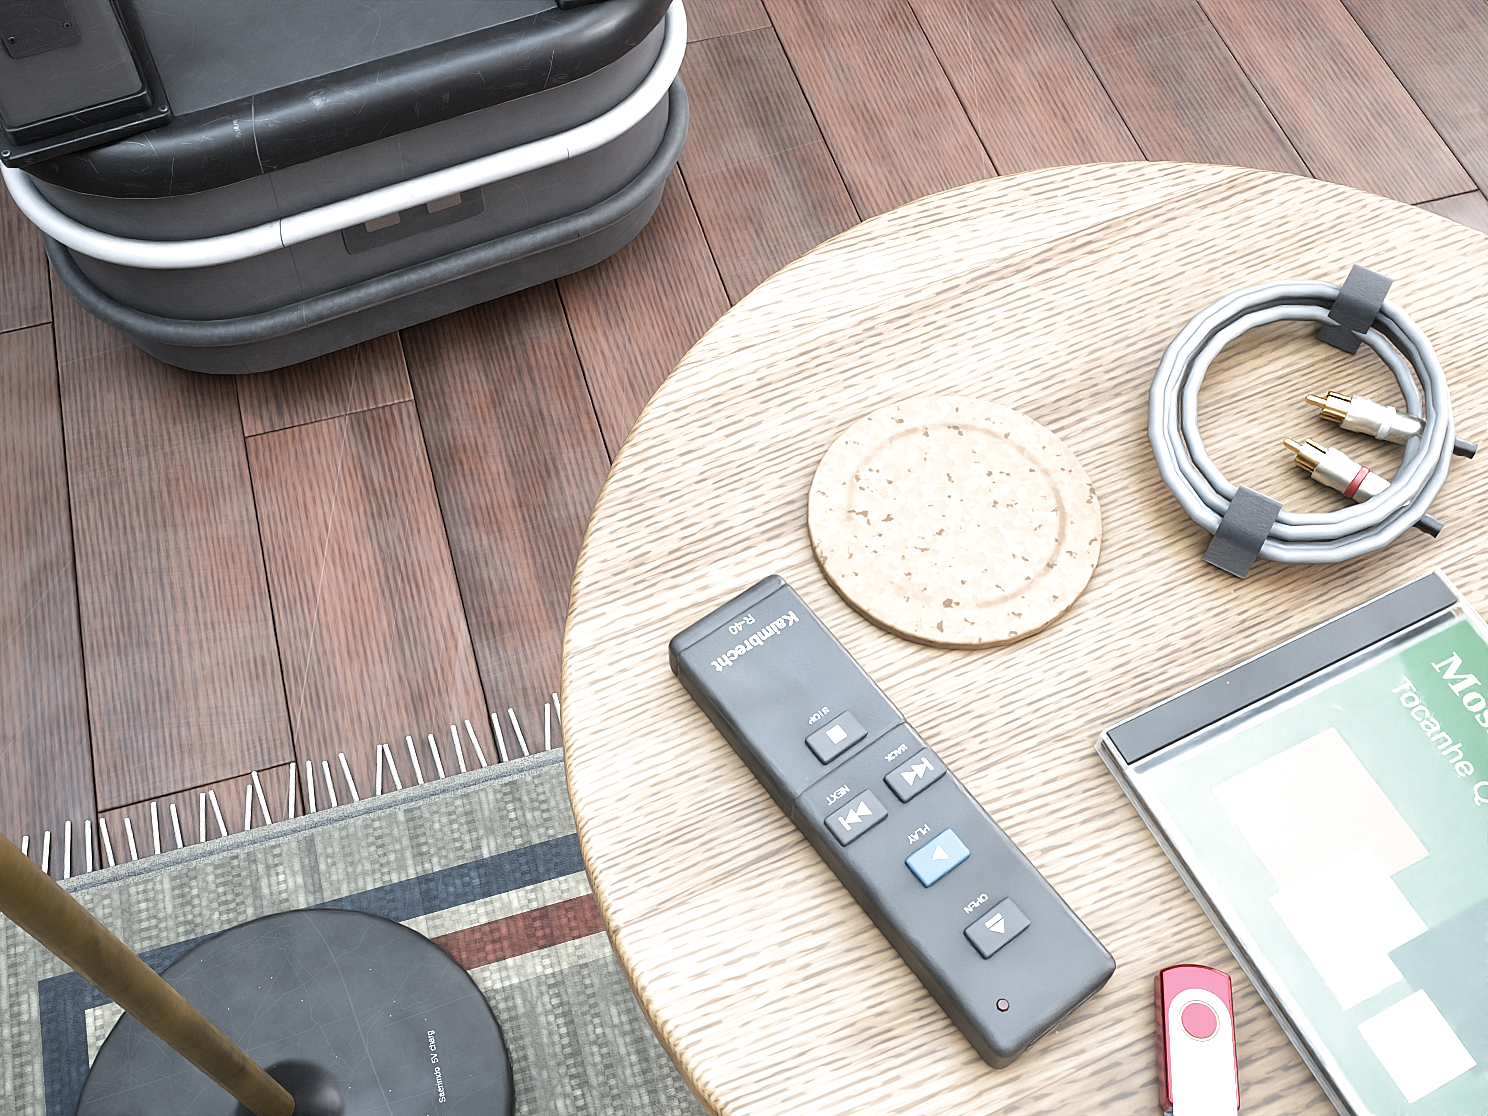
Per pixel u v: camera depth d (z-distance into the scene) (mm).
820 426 514
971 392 522
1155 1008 413
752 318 537
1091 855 437
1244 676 456
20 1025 919
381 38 977
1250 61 1373
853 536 485
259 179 984
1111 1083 405
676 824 441
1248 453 510
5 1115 892
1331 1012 407
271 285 1060
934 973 402
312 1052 888
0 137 918
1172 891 432
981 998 397
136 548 1097
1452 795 439
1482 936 418
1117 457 509
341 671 1049
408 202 1031
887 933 417
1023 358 530
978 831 421
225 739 1022
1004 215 564
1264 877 425
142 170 937
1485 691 456
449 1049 895
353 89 959
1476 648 463
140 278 1041
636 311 1215
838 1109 401
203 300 1055
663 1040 415
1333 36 1392
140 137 933
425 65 969
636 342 1199
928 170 1299
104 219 995
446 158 1036
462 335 1201
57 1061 908
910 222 561
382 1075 884
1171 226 562
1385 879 426
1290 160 1311
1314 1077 407
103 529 1105
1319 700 454
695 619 475
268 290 1063
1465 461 510
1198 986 409
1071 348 532
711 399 519
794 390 521
